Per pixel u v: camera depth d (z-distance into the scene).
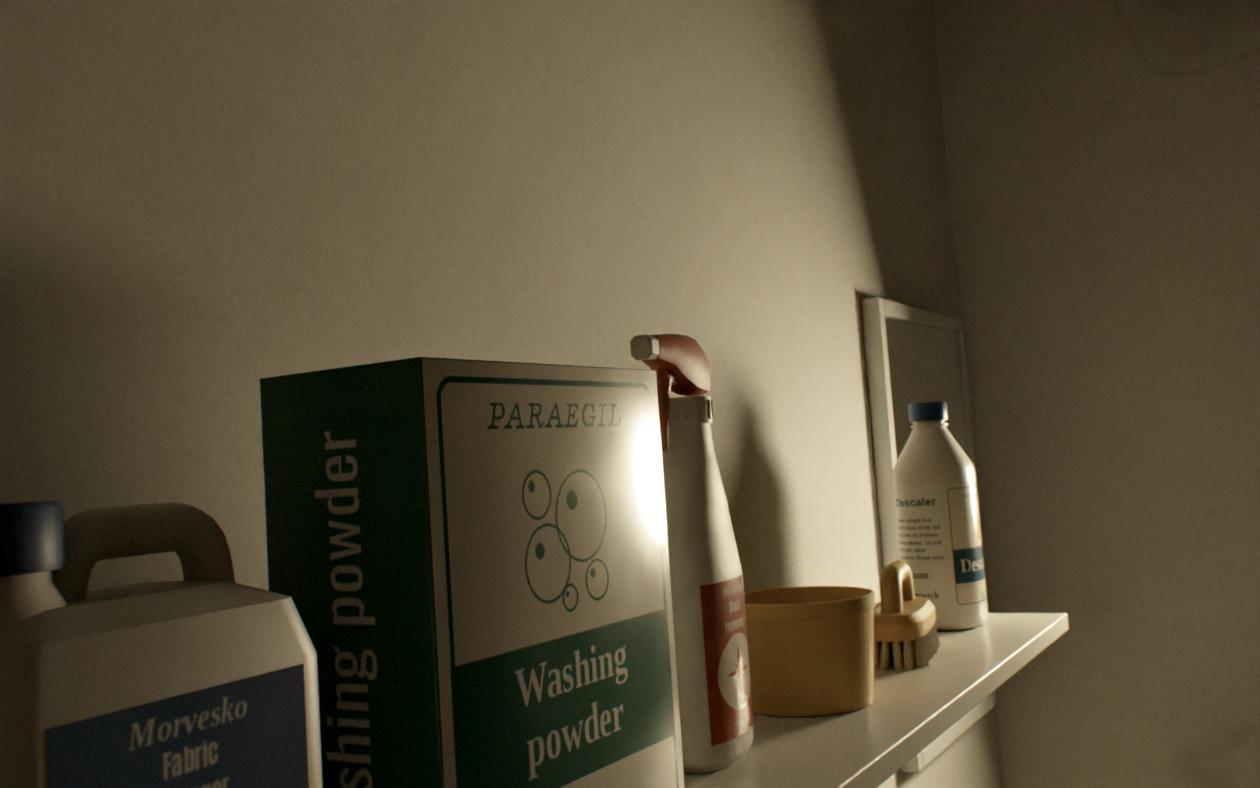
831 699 0.918
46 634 0.369
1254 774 1.793
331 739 0.540
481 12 0.900
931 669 1.077
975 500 1.314
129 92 0.620
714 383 1.183
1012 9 2.006
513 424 0.572
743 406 1.237
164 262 0.628
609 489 0.637
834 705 0.918
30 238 0.564
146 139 0.626
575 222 0.986
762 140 1.351
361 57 0.778
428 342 0.808
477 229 0.869
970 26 2.039
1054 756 1.931
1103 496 1.909
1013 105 1.999
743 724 0.802
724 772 0.774
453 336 0.832
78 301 0.583
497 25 0.916
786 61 1.440
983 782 1.871
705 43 1.243
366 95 0.778
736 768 0.782
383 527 0.528
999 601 1.982
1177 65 1.879
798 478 1.345
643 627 0.652
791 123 1.434
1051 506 1.947
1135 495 1.886
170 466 0.619
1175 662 1.850
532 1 0.963
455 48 0.867
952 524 1.288
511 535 0.563
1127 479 1.893
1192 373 1.853
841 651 0.921
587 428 0.625
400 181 0.799
